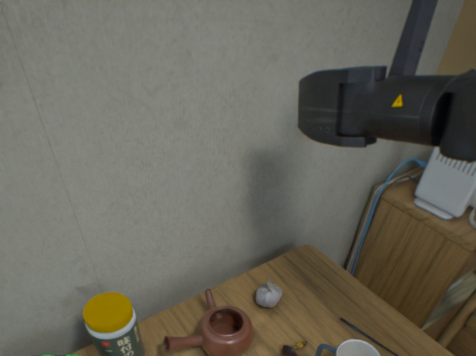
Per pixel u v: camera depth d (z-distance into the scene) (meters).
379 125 0.415
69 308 0.715
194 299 0.830
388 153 1.029
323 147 0.852
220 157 0.697
